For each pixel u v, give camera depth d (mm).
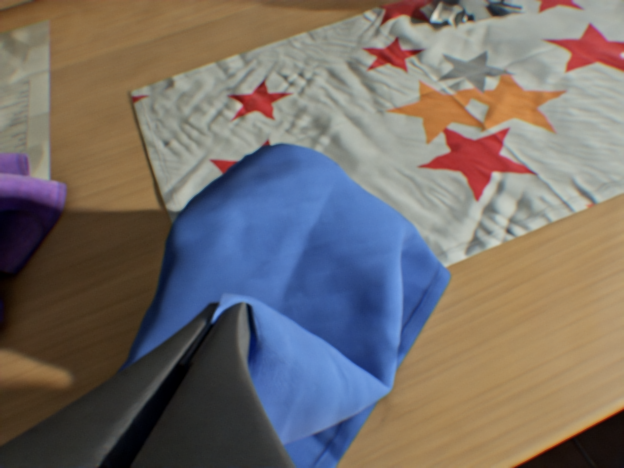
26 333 219
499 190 238
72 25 426
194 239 170
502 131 266
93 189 278
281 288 191
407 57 325
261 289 188
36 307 228
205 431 54
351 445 171
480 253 217
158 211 260
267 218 175
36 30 428
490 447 165
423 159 259
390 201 243
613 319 189
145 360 77
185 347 82
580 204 226
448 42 331
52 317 223
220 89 328
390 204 241
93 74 365
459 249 218
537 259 211
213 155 284
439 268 211
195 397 62
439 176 250
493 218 228
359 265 189
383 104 294
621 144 248
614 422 921
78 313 223
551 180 238
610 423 921
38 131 324
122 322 216
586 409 169
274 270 186
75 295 230
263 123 298
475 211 232
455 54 319
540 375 178
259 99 315
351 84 313
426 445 168
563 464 886
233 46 366
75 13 442
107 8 440
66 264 243
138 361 77
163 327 187
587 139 254
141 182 277
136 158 292
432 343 192
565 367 179
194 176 273
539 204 229
